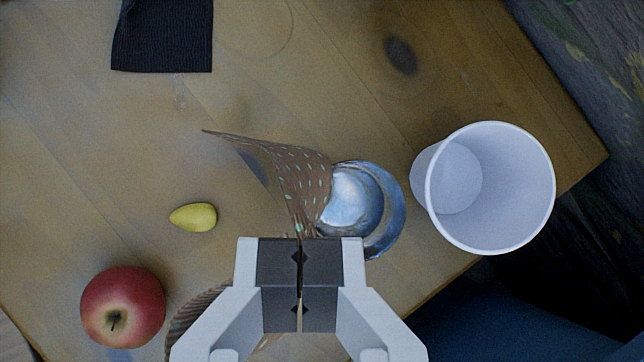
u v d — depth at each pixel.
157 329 0.485
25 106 0.509
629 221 0.637
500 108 0.545
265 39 0.525
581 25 0.476
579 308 1.029
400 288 0.543
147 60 0.513
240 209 0.528
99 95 0.514
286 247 0.156
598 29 0.460
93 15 0.511
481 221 0.500
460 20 0.539
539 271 1.093
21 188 0.511
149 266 0.523
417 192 0.498
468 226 0.497
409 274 0.543
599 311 0.942
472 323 0.646
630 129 0.515
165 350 0.186
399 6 0.534
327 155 0.533
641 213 0.601
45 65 0.509
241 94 0.525
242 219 0.528
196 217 0.513
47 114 0.511
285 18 0.526
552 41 0.529
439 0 0.537
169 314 0.526
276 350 0.535
